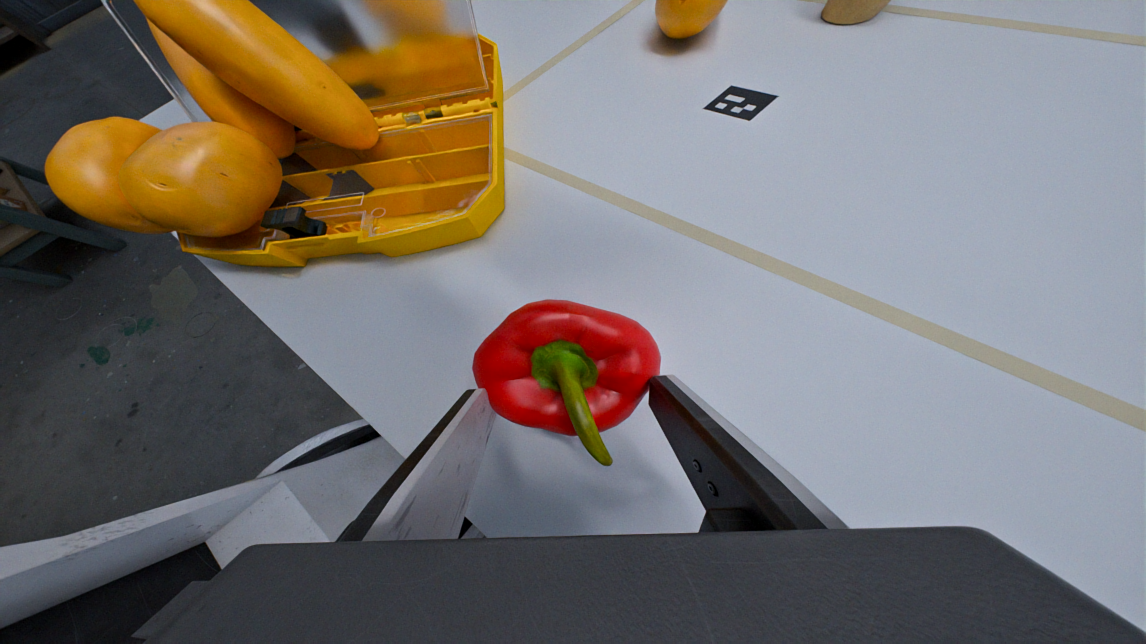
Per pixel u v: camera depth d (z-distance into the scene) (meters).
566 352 0.095
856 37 0.210
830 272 0.153
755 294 0.155
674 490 0.130
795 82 0.203
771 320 0.149
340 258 0.208
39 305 1.321
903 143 0.174
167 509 0.108
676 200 0.183
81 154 0.148
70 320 1.256
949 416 0.124
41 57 2.455
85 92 2.071
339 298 0.196
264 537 0.136
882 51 0.202
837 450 0.126
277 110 0.160
